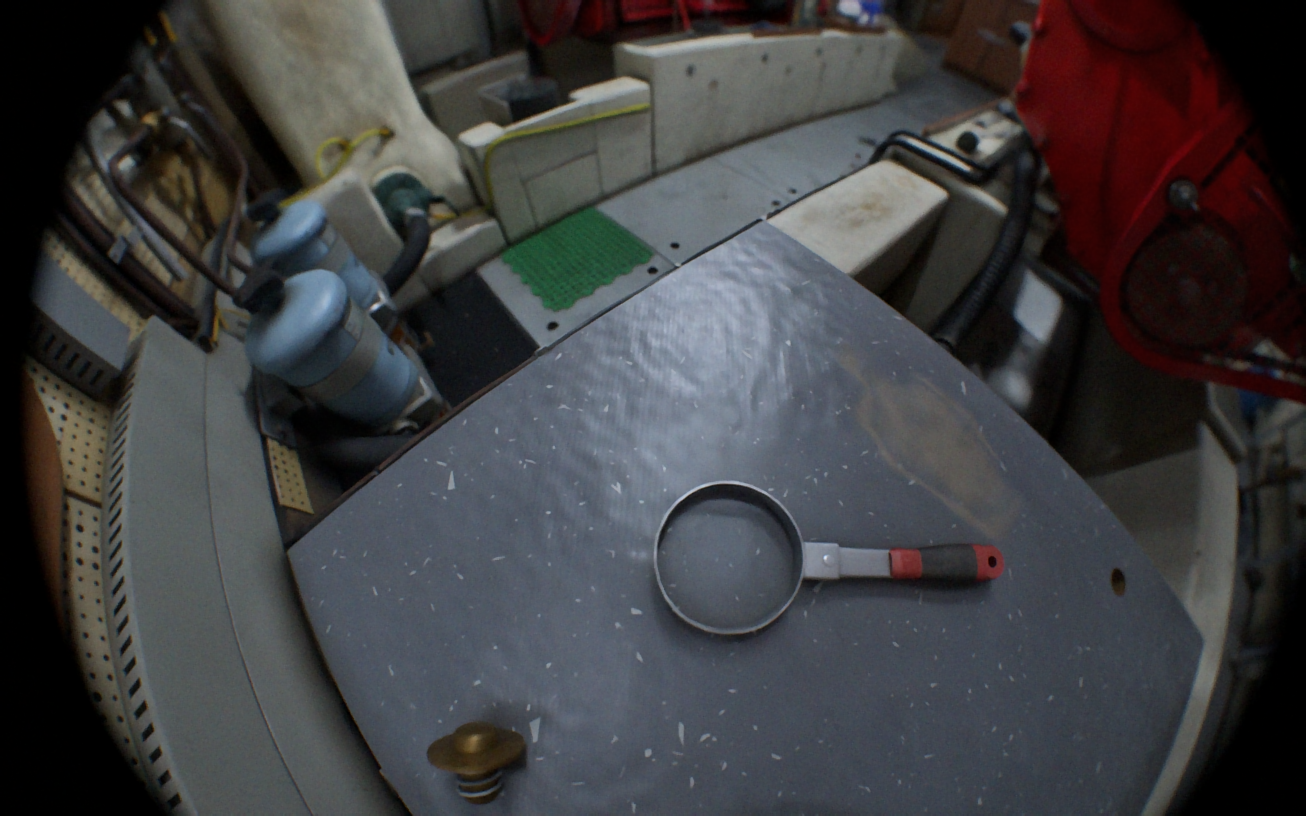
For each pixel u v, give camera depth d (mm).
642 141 959
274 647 161
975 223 507
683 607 220
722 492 256
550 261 890
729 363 306
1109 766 135
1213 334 229
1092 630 194
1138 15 140
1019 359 876
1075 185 354
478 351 771
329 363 311
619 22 866
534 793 163
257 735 107
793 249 378
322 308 285
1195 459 292
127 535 97
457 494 251
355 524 235
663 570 231
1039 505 247
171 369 185
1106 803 118
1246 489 546
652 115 915
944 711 182
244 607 158
